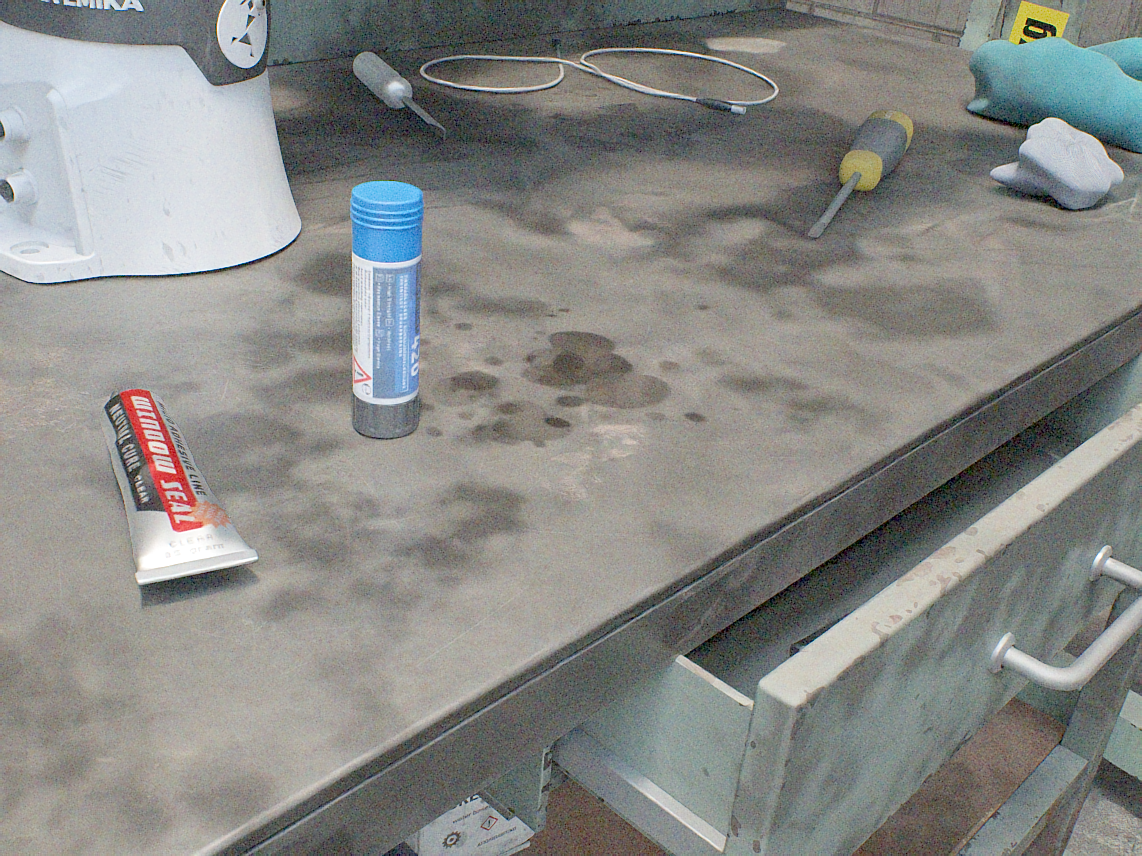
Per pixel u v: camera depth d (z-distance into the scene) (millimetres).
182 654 344
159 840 285
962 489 712
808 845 432
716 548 414
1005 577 480
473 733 345
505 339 548
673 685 425
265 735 318
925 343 584
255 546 392
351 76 959
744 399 515
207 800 297
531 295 596
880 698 425
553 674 364
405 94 862
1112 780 1617
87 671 334
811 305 615
